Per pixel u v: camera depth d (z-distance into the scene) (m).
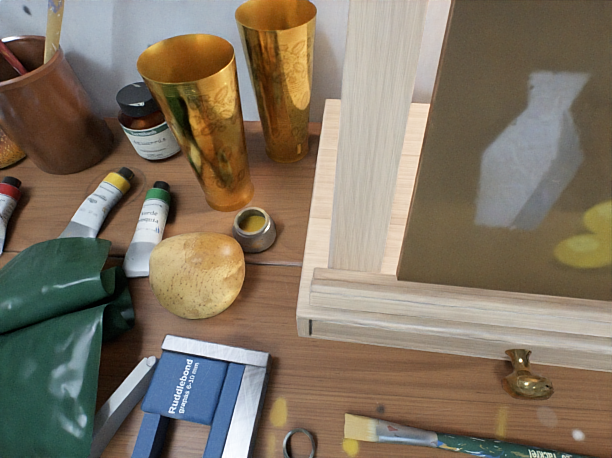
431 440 0.226
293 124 0.356
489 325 0.228
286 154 0.393
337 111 0.373
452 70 0.165
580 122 0.169
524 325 0.204
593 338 0.221
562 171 0.181
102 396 0.256
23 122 0.334
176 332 0.284
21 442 0.216
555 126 0.171
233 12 0.347
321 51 0.375
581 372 0.259
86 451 0.209
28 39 0.357
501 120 0.173
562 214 0.192
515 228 0.199
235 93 0.262
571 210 0.190
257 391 0.236
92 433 0.223
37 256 0.288
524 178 0.185
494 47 0.159
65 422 0.214
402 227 0.278
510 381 0.227
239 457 0.214
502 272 0.214
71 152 0.379
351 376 0.261
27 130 0.342
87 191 0.383
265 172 0.395
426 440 0.226
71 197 0.378
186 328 0.286
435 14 0.336
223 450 0.217
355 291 0.207
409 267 0.221
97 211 0.343
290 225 0.349
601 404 0.246
